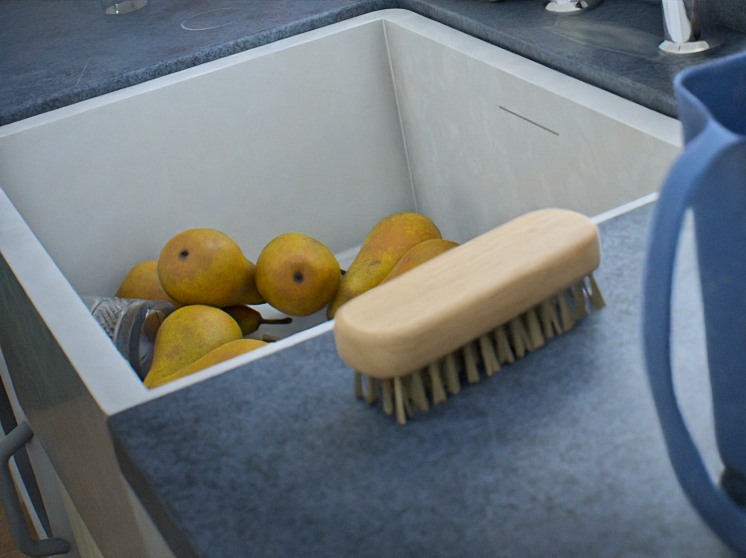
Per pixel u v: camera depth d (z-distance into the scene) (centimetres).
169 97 139.6
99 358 89.6
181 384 85.2
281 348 85.0
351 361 75.8
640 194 113.8
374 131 150.6
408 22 146.1
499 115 131.7
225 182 143.6
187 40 147.3
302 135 146.8
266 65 143.8
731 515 55.0
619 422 72.7
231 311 136.0
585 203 121.9
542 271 79.6
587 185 120.9
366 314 76.6
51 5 169.3
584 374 77.4
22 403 132.5
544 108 123.9
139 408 80.7
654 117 113.1
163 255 130.2
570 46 127.7
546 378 77.6
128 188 138.9
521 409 75.1
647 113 114.1
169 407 80.3
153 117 139.1
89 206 137.3
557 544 64.2
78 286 137.9
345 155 149.4
